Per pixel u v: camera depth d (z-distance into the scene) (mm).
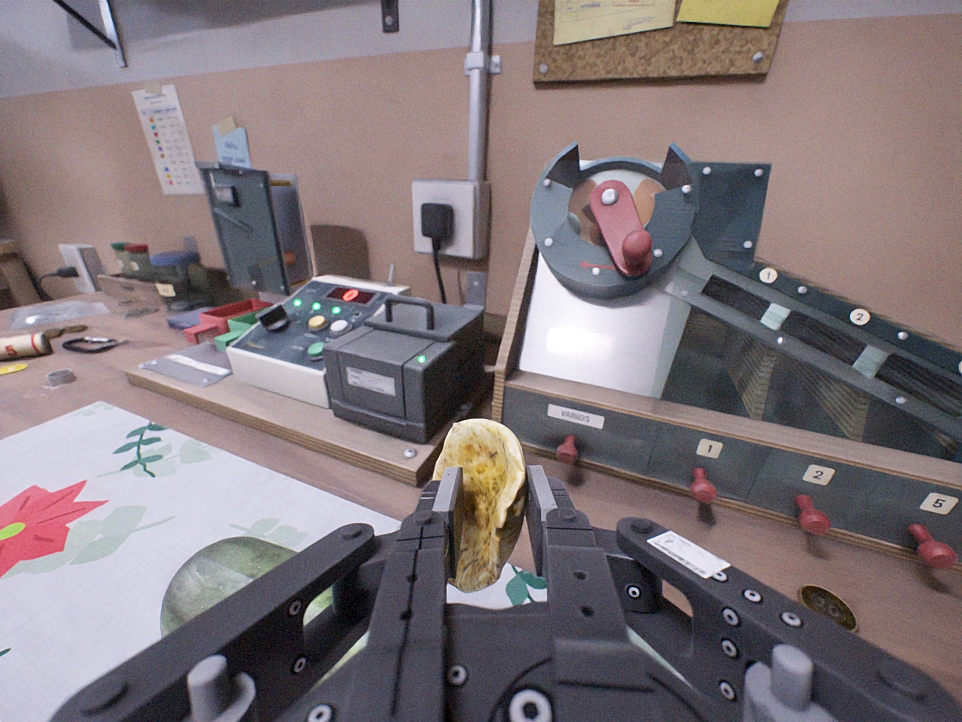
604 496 276
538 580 212
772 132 332
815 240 351
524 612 69
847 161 321
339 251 572
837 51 297
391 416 296
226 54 508
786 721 53
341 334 350
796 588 214
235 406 331
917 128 297
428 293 541
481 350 379
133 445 301
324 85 473
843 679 51
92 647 170
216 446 307
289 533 233
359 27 429
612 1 327
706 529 251
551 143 404
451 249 449
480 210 430
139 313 583
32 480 261
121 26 556
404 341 307
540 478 128
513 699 50
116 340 476
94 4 559
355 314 373
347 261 574
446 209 409
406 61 425
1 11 644
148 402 361
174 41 531
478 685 54
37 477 264
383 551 94
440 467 155
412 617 62
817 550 239
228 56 508
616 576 90
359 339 307
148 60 563
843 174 325
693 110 347
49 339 482
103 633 175
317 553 86
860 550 240
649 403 276
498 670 56
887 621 198
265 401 341
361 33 431
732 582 72
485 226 454
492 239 472
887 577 222
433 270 523
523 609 70
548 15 350
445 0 386
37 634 173
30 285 988
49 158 764
